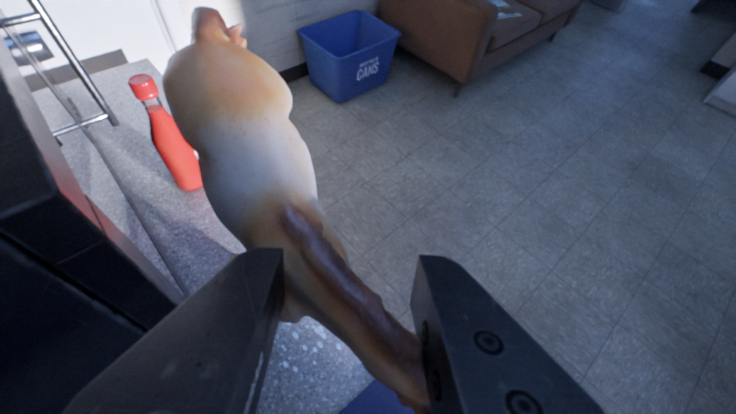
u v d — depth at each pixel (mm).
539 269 1516
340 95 2084
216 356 83
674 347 1343
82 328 226
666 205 1805
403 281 1437
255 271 112
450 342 92
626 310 1425
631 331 1371
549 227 1663
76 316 216
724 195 1880
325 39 2165
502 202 1740
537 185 1830
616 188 1856
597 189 1842
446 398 88
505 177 1850
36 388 232
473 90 2336
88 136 480
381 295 1392
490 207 1715
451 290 111
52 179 165
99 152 488
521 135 2077
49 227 168
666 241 1659
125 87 677
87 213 185
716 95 2346
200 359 82
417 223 1624
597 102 2349
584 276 1510
